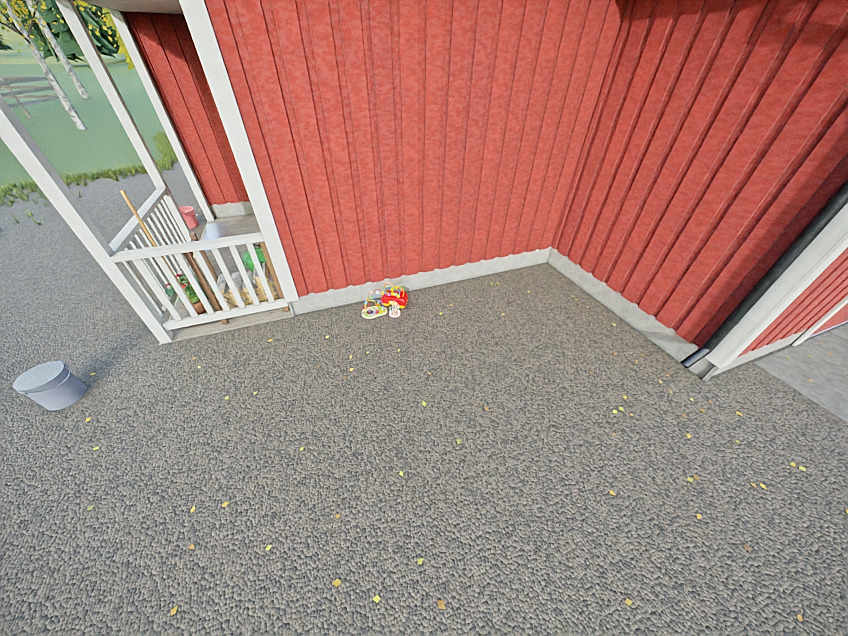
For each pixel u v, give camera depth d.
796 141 1.844
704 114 2.222
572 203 3.526
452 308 3.343
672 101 2.387
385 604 1.532
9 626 1.459
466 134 2.717
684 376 2.659
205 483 1.954
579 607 1.532
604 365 2.744
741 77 2.003
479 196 3.134
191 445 2.143
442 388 2.535
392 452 2.121
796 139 1.842
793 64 1.790
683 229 2.527
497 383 2.580
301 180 2.467
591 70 2.754
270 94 2.082
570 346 2.921
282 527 1.777
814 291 2.186
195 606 1.519
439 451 2.130
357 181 2.642
